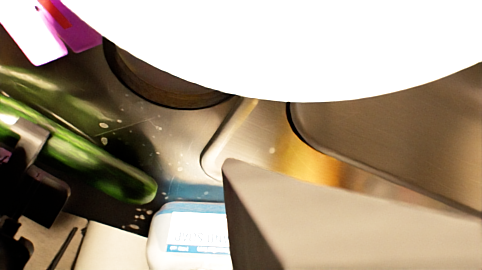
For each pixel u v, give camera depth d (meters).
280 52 0.112
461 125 0.613
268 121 0.451
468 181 0.553
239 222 0.067
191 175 0.517
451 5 0.100
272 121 0.450
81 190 0.549
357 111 0.531
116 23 0.109
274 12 0.104
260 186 0.068
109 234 1.959
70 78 0.432
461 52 0.108
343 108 0.522
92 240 1.969
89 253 1.926
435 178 0.528
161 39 0.111
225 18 0.106
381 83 0.116
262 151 0.481
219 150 0.483
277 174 0.079
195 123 0.461
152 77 0.308
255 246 0.051
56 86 0.440
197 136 0.474
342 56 0.111
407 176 0.508
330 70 0.114
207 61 0.115
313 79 0.117
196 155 0.494
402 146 0.533
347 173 0.496
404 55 0.110
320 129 0.483
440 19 0.103
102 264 1.870
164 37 0.111
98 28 0.110
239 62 0.114
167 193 0.543
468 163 0.573
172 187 0.534
